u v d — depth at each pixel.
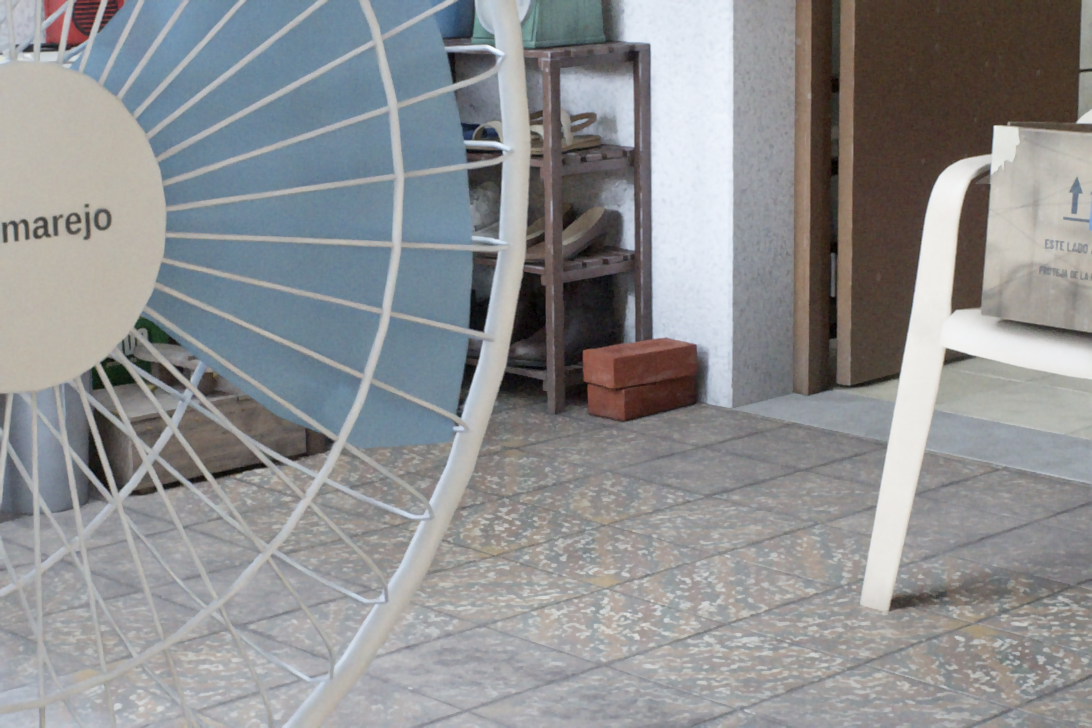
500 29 0.750
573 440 4.537
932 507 4.033
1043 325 3.353
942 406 4.771
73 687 0.630
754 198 4.745
